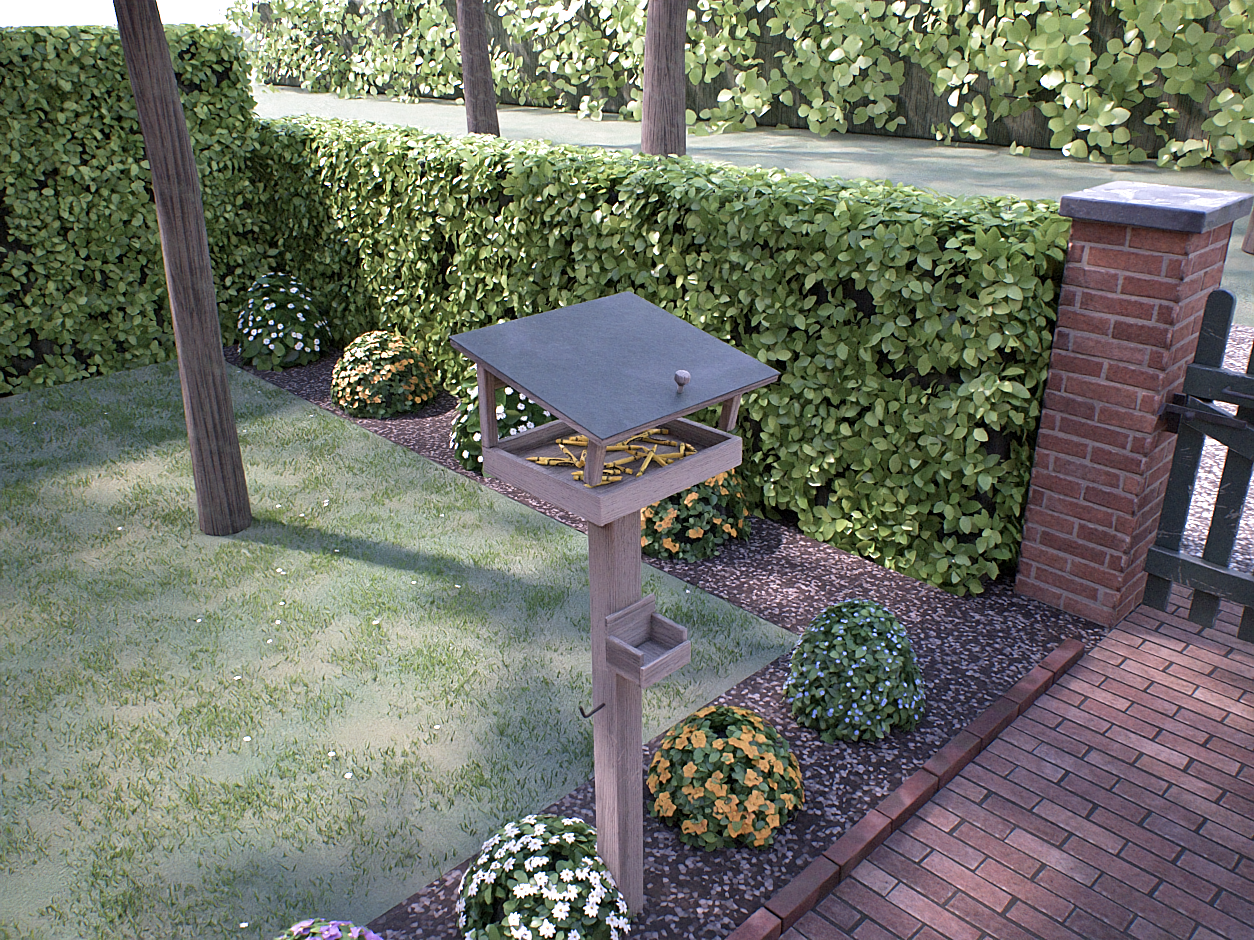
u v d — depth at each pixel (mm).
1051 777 2658
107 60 5260
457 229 4961
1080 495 3230
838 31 14874
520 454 1845
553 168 4334
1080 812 2542
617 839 2107
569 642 3198
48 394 5318
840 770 2643
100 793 2599
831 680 2729
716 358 1777
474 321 4991
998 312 3040
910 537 3565
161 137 3259
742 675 3031
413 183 5018
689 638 3212
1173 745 2768
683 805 2394
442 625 3294
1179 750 2749
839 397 3546
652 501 1695
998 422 3180
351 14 24109
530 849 2175
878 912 2267
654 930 2190
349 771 2665
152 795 2579
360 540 3829
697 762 2401
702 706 2898
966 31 13657
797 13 15739
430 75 21779
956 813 2544
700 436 1876
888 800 2525
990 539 3305
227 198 5832
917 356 3342
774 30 15550
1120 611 3298
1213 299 2879
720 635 3225
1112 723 2857
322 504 4113
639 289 4089
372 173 5236
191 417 3699
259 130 6093
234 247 5969
